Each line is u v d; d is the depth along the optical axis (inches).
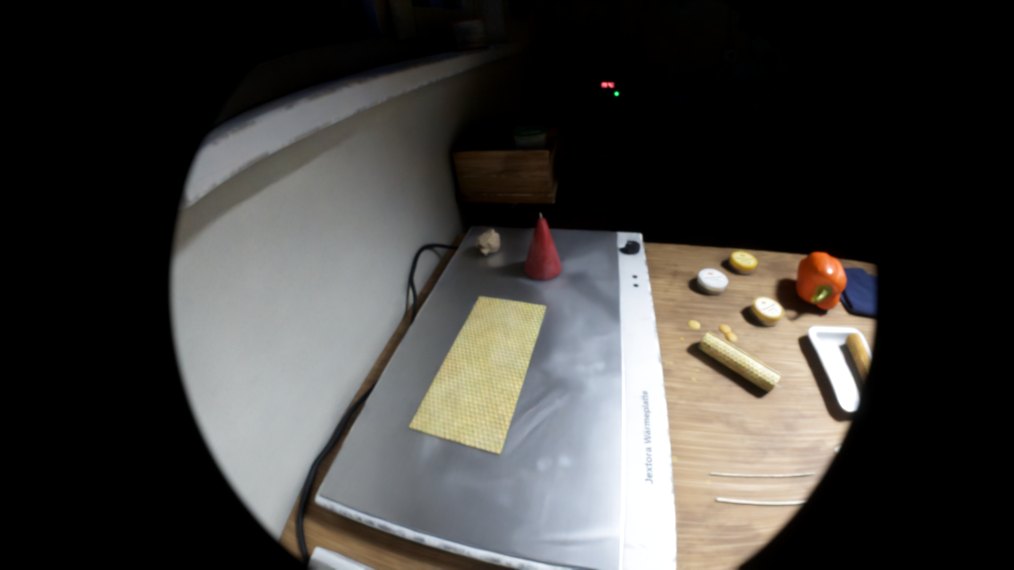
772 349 15.35
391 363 14.57
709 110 54.70
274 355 10.72
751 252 21.69
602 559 8.37
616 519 9.20
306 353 12.25
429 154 20.83
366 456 11.25
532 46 39.95
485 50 23.68
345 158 13.46
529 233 22.38
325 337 13.27
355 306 15.11
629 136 64.22
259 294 10.00
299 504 11.06
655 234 71.36
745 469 11.22
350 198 14.10
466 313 16.73
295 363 11.70
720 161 57.38
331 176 12.79
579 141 66.90
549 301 16.94
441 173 22.80
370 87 11.80
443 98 21.79
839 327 14.97
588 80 57.31
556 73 72.02
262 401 10.19
